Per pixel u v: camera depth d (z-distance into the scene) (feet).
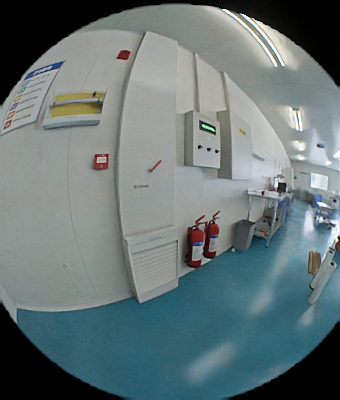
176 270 3.728
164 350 1.603
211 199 4.833
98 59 1.398
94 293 2.662
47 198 1.810
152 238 2.979
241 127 4.456
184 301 3.261
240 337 1.729
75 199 2.241
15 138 0.845
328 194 15.716
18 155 1.068
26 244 1.434
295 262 4.071
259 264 4.652
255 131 6.851
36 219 1.653
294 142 11.404
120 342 1.625
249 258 5.207
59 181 1.946
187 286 3.911
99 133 2.270
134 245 2.741
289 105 4.813
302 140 9.580
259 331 1.705
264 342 1.273
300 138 9.340
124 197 2.693
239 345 1.485
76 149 2.046
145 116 2.569
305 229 7.286
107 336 1.688
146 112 2.555
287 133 9.718
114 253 2.968
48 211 1.854
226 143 4.287
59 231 2.059
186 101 3.401
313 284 2.182
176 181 3.745
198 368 1.037
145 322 2.422
